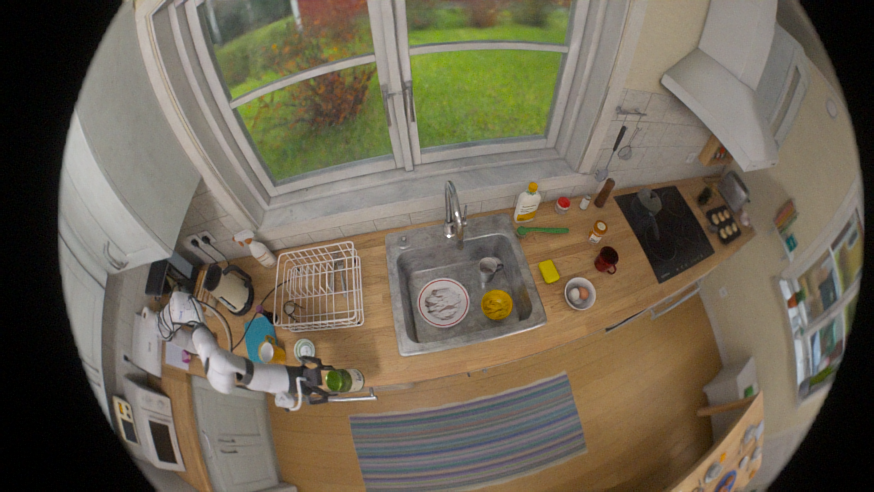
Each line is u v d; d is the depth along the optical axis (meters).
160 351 0.623
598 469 1.106
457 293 1.143
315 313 0.912
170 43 0.263
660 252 1.061
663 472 0.931
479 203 1.145
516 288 1.094
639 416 1.300
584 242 1.104
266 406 1.290
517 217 1.125
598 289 0.979
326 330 0.877
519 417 1.406
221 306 0.874
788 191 0.744
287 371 0.481
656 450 1.086
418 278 1.194
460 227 0.774
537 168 1.118
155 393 0.398
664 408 1.290
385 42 0.632
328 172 1.001
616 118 0.886
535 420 1.387
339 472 1.106
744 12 0.253
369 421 1.366
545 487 1.080
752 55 0.347
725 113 0.512
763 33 0.241
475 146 1.079
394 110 0.857
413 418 1.402
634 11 0.507
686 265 1.012
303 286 0.972
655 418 1.259
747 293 1.211
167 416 0.390
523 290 1.021
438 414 1.425
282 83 0.644
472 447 1.292
